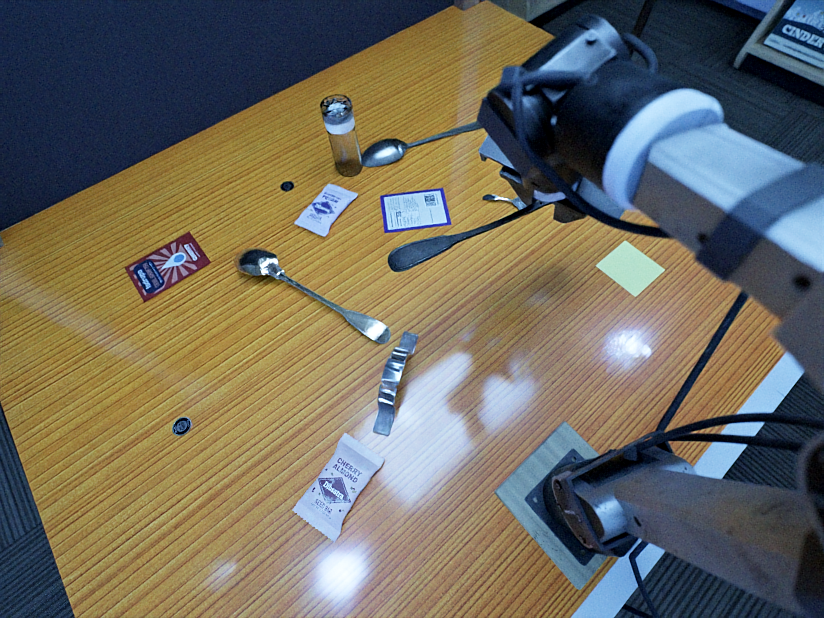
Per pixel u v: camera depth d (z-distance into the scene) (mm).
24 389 575
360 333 602
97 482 514
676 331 590
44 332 617
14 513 1202
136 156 776
